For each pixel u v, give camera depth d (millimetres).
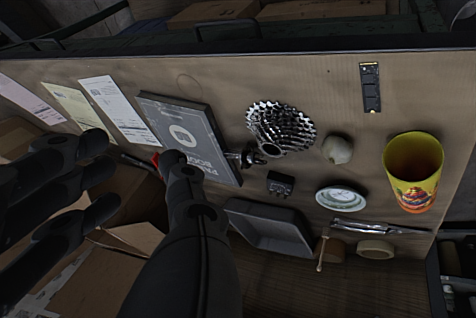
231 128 417
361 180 428
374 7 811
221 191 583
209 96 384
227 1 1019
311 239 645
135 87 424
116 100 470
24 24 1590
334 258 626
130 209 561
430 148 335
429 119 325
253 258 692
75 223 103
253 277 642
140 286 51
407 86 303
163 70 378
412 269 610
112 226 516
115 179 626
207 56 342
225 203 626
